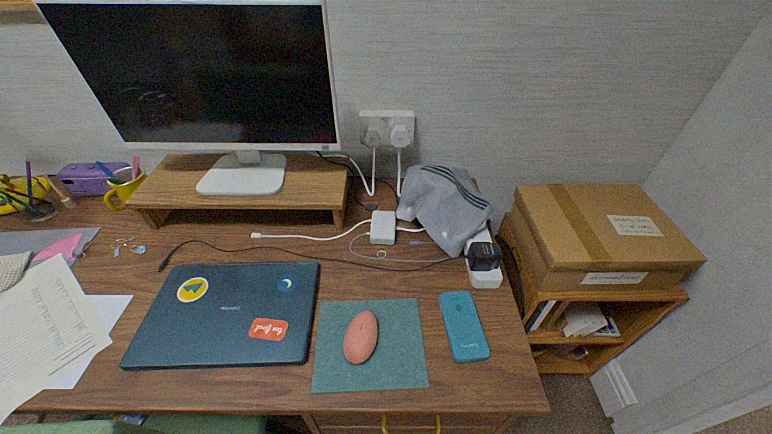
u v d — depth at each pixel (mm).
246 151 797
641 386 1022
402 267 724
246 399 528
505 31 719
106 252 751
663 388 941
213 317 612
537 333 1052
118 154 946
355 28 715
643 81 795
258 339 581
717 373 772
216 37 571
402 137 833
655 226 821
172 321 606
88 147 930
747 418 1151
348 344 560
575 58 758
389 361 571
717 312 789
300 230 805
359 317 596
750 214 719
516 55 754
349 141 914
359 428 670
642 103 834
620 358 1113
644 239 790
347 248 763
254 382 547
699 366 834
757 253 705
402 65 770
